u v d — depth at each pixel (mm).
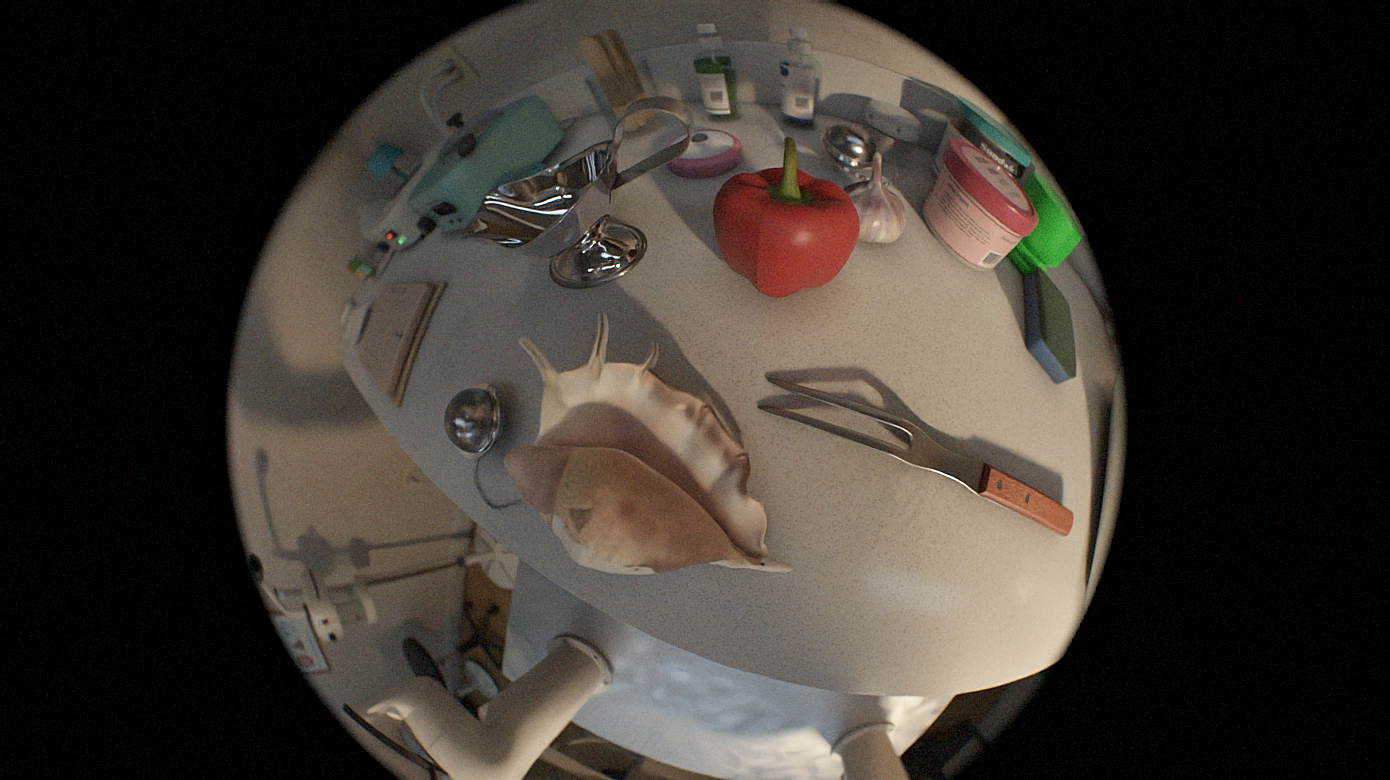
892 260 158
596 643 365
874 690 118
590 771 442
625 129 235
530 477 118
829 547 148
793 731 270
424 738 84
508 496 201
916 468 140
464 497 213
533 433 202
